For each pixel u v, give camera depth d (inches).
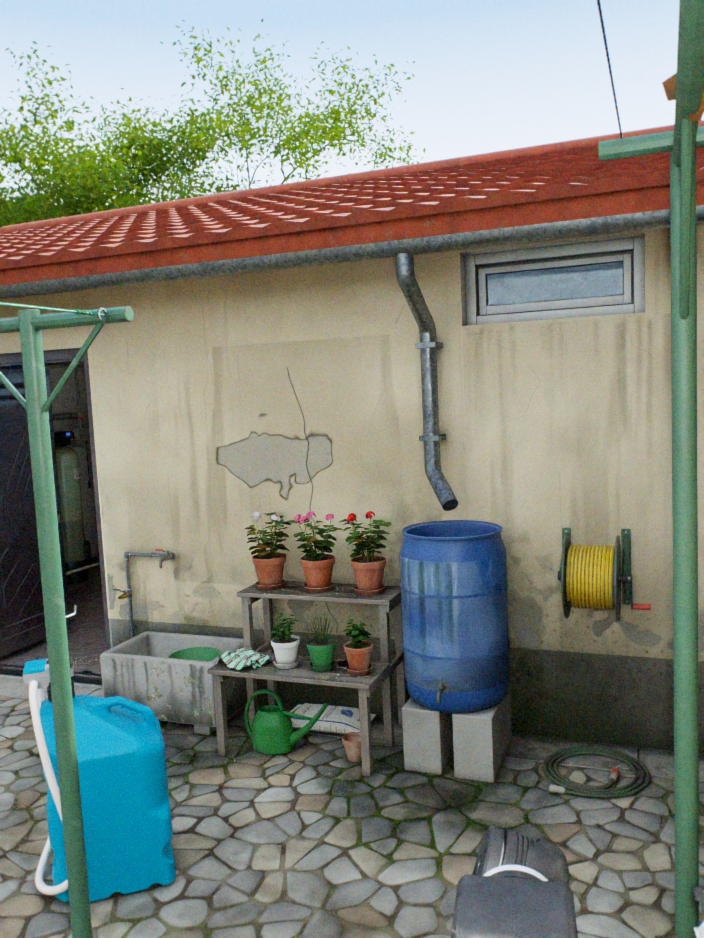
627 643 149.76
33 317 71.60
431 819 130.00
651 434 144.24
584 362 147.04
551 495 151.83
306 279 164.96
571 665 153.95
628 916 104.16
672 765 143.75
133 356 182.22
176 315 176.99
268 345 169.71
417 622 142.79
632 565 147.91
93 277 161.33
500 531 143.23
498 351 152.46
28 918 109.73
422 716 144.16
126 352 182.78
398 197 164.31
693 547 56.71
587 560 137.94
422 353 152.83
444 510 159.74
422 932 102.99
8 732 172.15
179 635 183.61
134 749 112.08
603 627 150.99
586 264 150.11
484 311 157.27
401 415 160.80
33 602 230.45
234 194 299.33
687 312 54.66
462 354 155.01
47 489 73.22
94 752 110.78
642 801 132.08
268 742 155.29
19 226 336.71
